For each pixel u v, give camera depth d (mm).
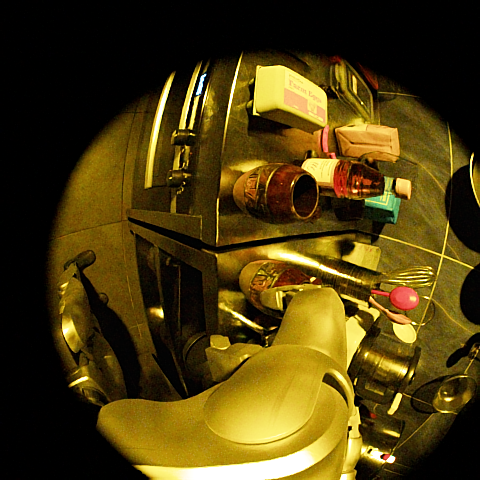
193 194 342
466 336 506
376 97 475
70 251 606
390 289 702
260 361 80
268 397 55
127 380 791
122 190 747
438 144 421
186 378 759
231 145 260
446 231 511
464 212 442
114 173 671
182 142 311
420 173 513
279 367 72
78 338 270
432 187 500
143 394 749
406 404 712
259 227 364
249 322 352
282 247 430
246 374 71
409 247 619
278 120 257
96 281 771
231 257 338
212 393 70
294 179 227
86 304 365
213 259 320
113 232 786
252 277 330
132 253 908
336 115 422
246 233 346
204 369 786
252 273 334
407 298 406
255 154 299
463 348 517
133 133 643
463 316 512
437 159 449
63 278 428
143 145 551
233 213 312
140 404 51
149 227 608
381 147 390
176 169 336
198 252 371
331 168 285
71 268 501
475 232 430
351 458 244
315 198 276
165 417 50
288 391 58
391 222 540
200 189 319
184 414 55
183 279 641
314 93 243
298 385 62
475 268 456
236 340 410
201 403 63
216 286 334
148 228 590
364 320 621
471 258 461
